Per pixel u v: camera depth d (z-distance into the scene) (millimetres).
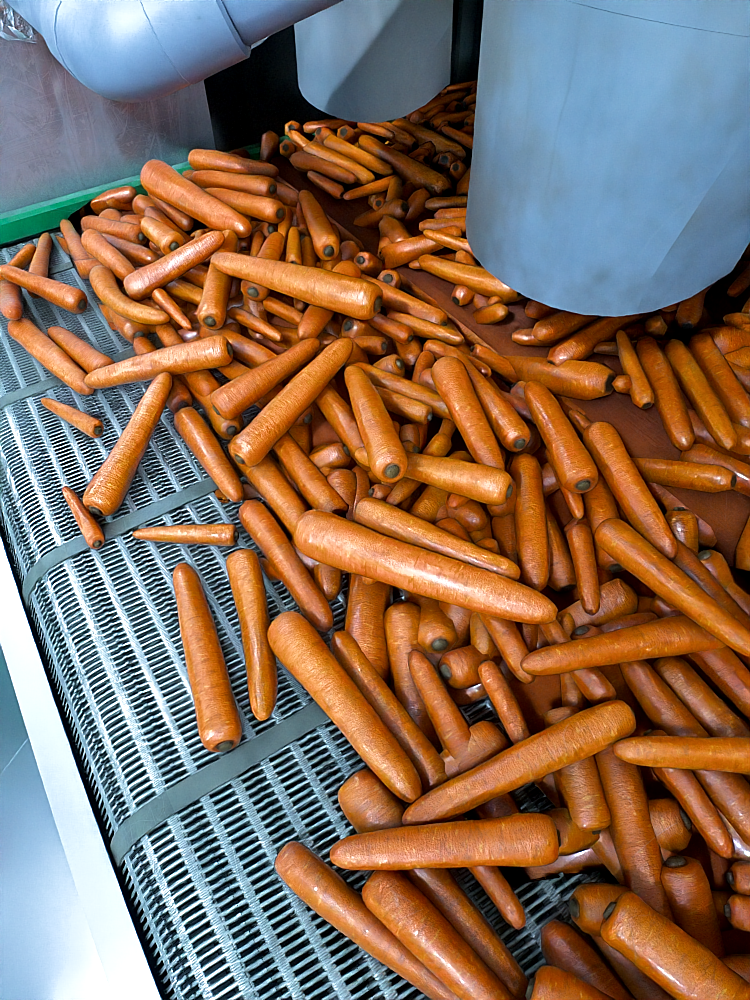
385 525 540
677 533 554
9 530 665
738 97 371
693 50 364
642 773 467
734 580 539
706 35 356
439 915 394
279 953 412
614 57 390
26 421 736
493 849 393
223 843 454
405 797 437
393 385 673
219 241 789
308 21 654
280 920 428
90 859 480
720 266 464
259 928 421
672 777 423
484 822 407
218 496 660
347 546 522
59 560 610
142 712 521
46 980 468
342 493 608
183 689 529
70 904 470
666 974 347
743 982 341
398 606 535
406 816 430
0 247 1013
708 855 431
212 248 790
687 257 458
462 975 369
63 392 766
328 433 689
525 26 429
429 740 496
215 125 1517
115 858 479
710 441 613
